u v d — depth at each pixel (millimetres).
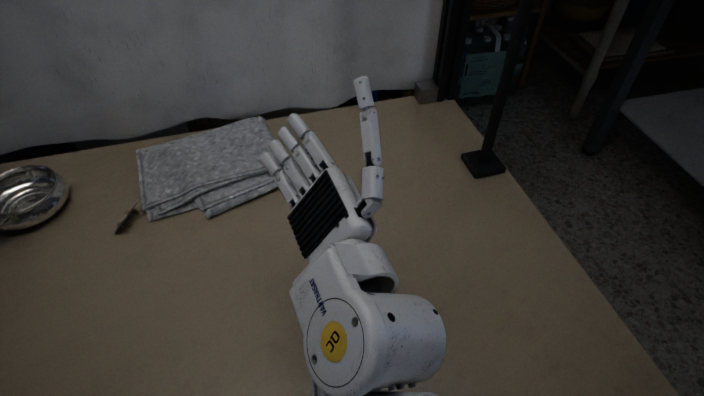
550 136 2010
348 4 822
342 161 832
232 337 593
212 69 842
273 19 809
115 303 628
